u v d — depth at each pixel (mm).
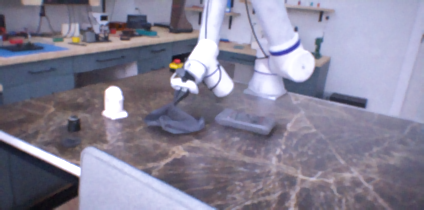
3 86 1608
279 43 1583
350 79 3404
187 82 1381
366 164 1172
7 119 1270
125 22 2842
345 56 3372
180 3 2864
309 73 1671
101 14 2534
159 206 666
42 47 1816
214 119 1459
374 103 3355
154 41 2514
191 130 1298
